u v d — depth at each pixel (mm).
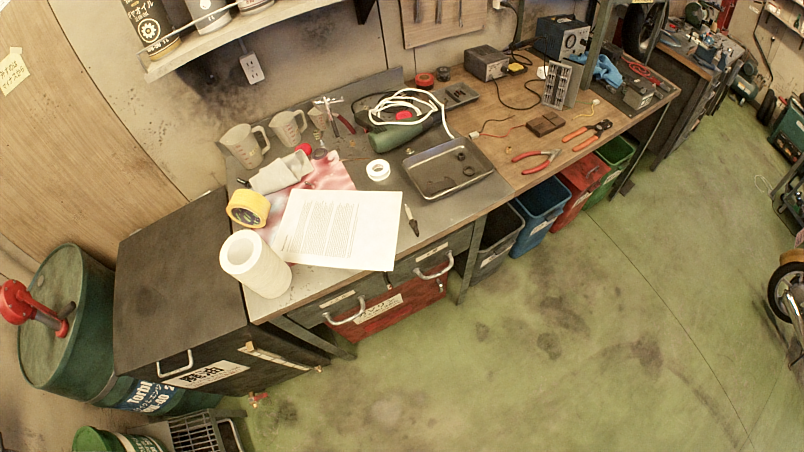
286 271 598
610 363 1051
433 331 1294
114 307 634
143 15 423
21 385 356
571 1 1086
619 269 1325
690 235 1341
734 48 1295
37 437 289
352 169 798
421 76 998
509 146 768
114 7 438
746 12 1573
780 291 890
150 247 763
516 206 1206
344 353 1102
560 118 815
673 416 789
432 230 656
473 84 993
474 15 946
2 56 268
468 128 850
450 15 910
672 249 1319
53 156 541
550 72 798
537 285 1359
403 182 750
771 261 1038
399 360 1227
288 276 602
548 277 1374
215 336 583
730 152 1680
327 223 696
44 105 445
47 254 684
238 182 824
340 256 640
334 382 1184
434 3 853
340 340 1308
